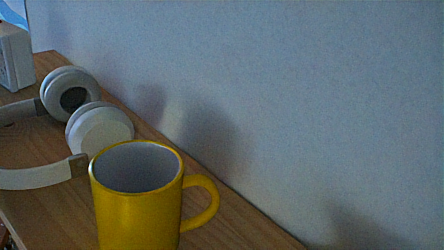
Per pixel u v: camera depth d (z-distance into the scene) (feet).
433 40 0.966
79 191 1.623
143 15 1.827
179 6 1.623
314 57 1.225
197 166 1.807
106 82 2.289
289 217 1.509
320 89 1.243
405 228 1.167
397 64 1.046
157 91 1.925
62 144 1.863
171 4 1.656
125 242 1.263
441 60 0.966
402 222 1.168
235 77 1.504
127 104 2.182
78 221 1.495
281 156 1.448
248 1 1.352
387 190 1.174
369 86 1.121
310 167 1.363
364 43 1.095
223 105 1.601
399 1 0.997
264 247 1.462
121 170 1.413
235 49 1.462
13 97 2.162
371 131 1.157
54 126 1.974
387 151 1.138
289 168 1.436
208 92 1.646
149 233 1.256
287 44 1.285
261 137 1.495
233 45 1.463
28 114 1.980
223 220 1.554
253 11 1.348
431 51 0.977
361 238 1.293
